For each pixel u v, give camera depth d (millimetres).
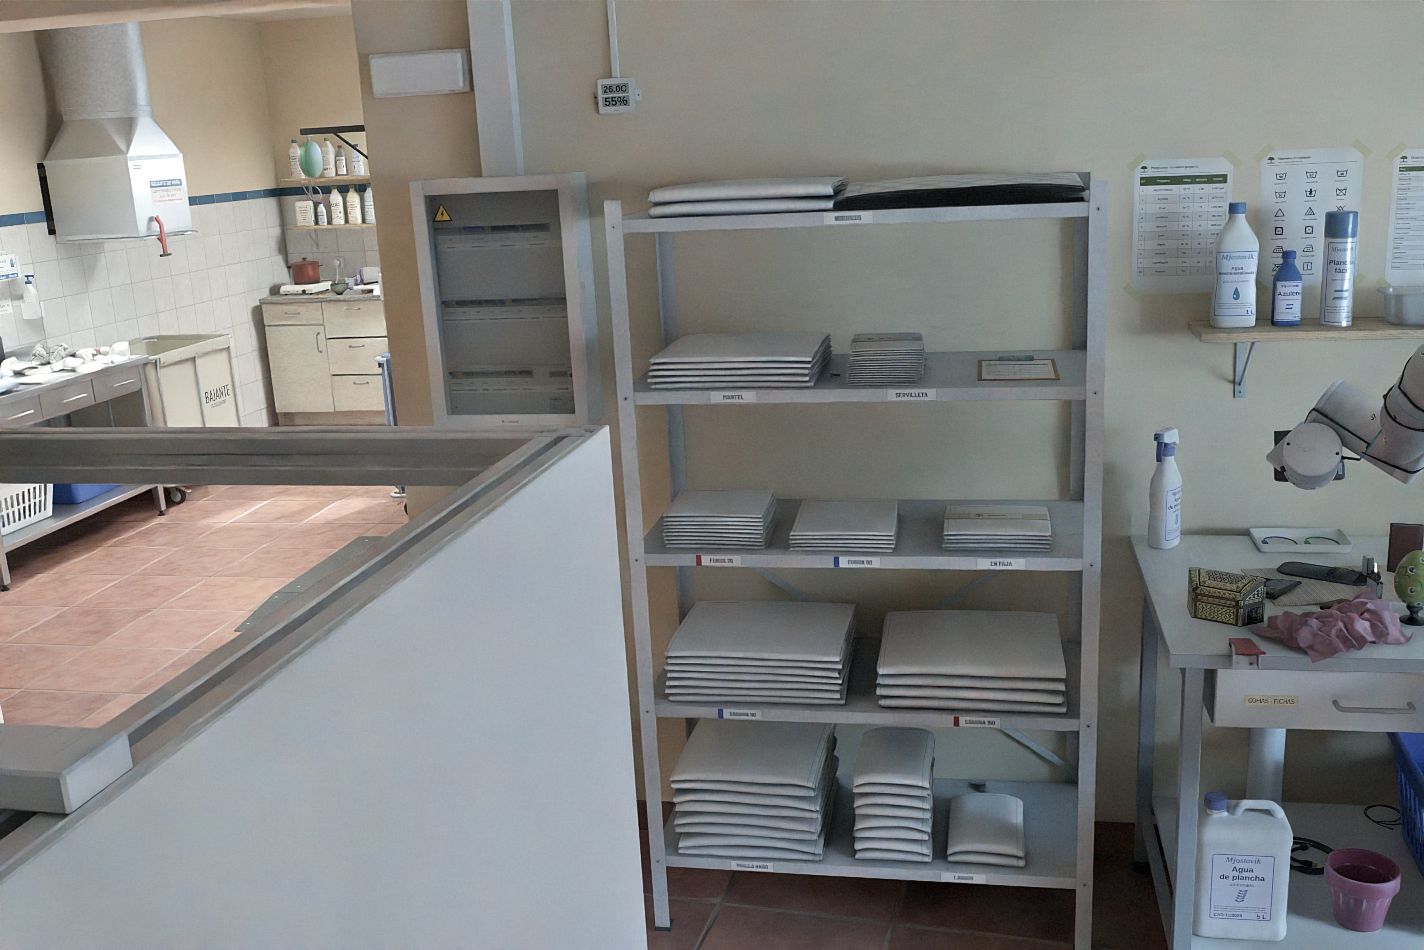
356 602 648
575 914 950
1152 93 2898
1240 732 3227
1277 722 2438
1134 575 3178
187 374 7352
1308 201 2893
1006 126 2973
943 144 3009
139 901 473
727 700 2987
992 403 3137
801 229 3118
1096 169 2961
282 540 6519
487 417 3249
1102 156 2951
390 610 666
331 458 1048
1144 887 3214
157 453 1070
